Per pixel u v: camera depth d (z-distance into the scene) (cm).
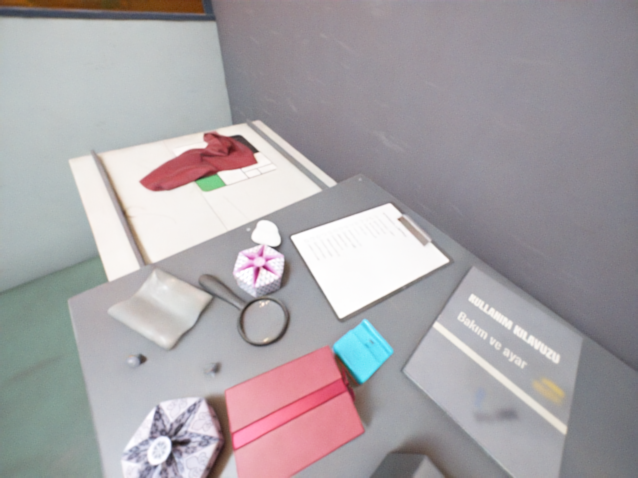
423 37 56.4
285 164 86.3
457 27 51.0
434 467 23.2
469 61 51.7
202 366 36.7
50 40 96.8
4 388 113.4
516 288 53.1
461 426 35.2
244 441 24.6
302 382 28.5
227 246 51.6
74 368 121.0
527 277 60.8
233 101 147.8
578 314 55.9
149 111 130.6
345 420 26.6
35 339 127.3
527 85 46.5
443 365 39.4
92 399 32.8
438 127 62.1
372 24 64.1
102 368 35.2
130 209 64.4
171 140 87.9
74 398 113.6
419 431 34.5
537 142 48.8
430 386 37.2
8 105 100.4
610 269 48.5
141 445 26.3
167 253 56.9
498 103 50.9
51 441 103.8
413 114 65.7
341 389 28.5
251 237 54.0
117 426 31.3
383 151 78.2
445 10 51.3
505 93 49.4
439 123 61.5
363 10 64.5
